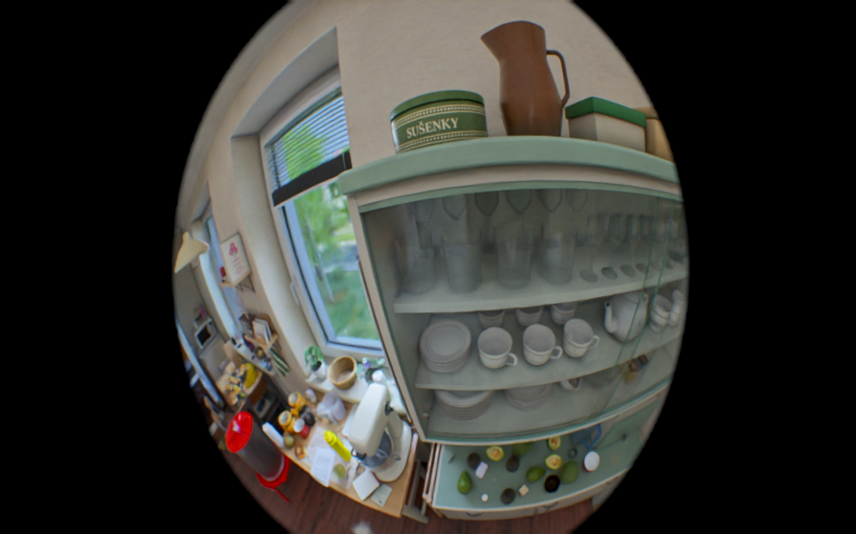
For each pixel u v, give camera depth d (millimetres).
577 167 194
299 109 659
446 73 407
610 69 258
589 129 245
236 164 663
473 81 404
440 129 265
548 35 289
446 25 345
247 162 742
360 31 373
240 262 806
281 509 782
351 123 501
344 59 417
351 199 275
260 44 348
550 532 593
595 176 189
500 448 725
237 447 651
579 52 278
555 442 636
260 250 898
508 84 257
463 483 599
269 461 867
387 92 452
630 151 146
